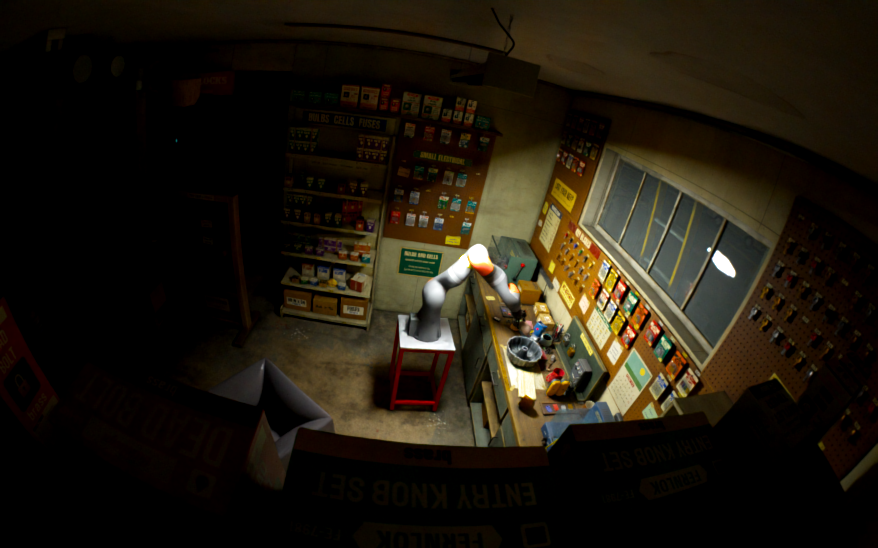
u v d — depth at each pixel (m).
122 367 0.152
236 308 3.009
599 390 2.003
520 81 0.832
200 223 2.526
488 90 2.881
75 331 2.165
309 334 3.356
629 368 1.733
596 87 2.072
